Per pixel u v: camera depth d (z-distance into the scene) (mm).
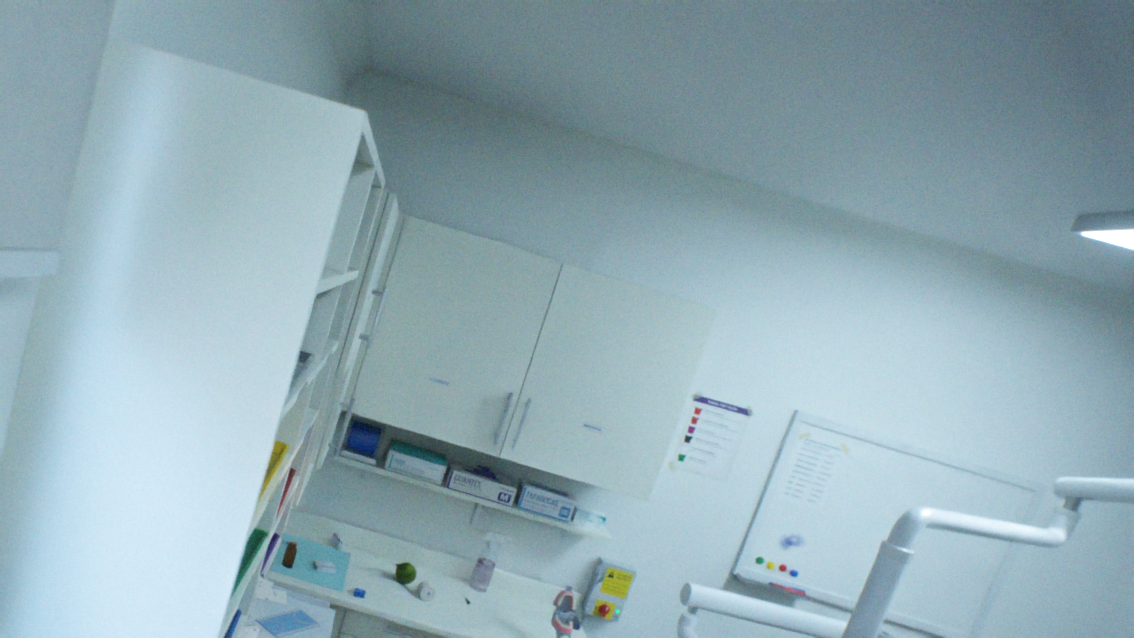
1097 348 2613
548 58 1872
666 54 1605
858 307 2636
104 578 843
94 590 846
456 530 2835
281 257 779
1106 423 2649
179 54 995
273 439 809
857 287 2626
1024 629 2774
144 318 797
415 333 2413
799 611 2486
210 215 777
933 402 2670
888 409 2682
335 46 2127
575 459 2446
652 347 2379
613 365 2394
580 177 2622
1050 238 2135
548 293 2372
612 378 2401
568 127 2533
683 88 1789
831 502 2731
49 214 676
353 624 2470
